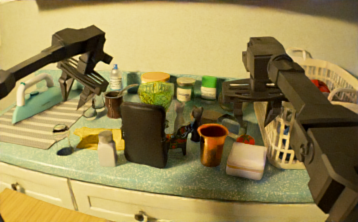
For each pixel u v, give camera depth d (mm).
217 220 749
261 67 410
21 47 1305
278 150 717
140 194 744
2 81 399
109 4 1147
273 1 1027
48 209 717
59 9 1188
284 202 693
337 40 1032
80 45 575
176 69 1222
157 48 1197
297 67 376
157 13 1133
